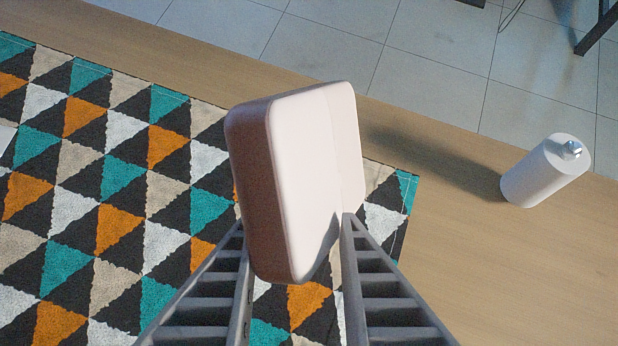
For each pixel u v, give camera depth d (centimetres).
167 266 35.4
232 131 12.2
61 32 45.6
